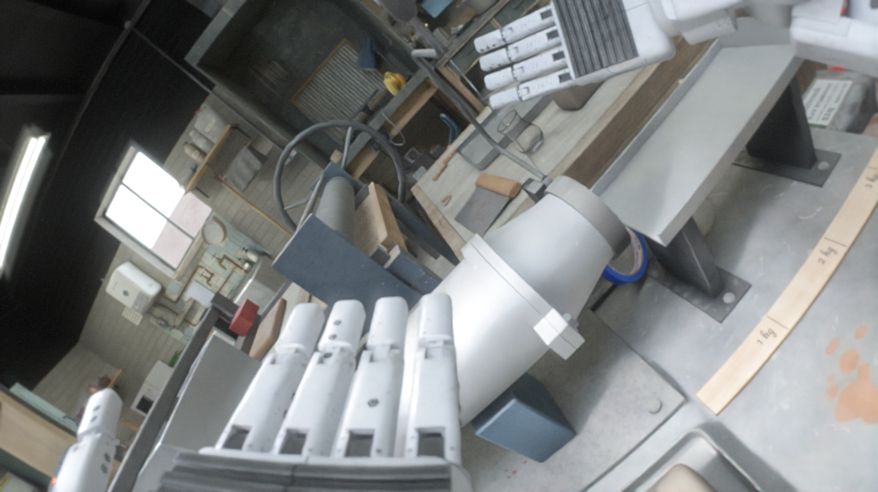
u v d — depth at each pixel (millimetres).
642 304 450
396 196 2812
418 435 96
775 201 361
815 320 262
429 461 78
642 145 391
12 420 444
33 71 1596
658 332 407
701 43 535
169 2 2062
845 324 235
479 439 503
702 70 371
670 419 331
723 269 375
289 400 120
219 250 2854
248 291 2497
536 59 295
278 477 72
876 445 168
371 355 132
